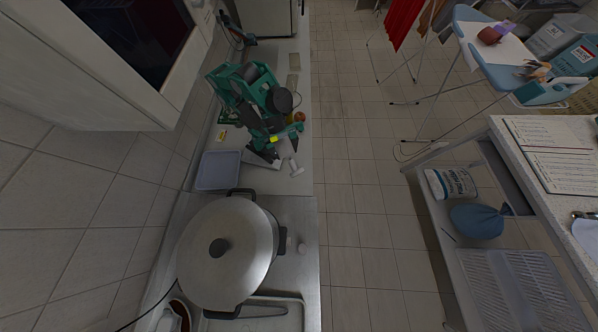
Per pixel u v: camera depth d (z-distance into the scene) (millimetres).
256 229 385
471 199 1283
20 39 166
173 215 615
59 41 170
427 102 2008
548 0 1823
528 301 985
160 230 579
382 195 1537
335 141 1821
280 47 1154
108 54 213
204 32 424
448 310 1162
